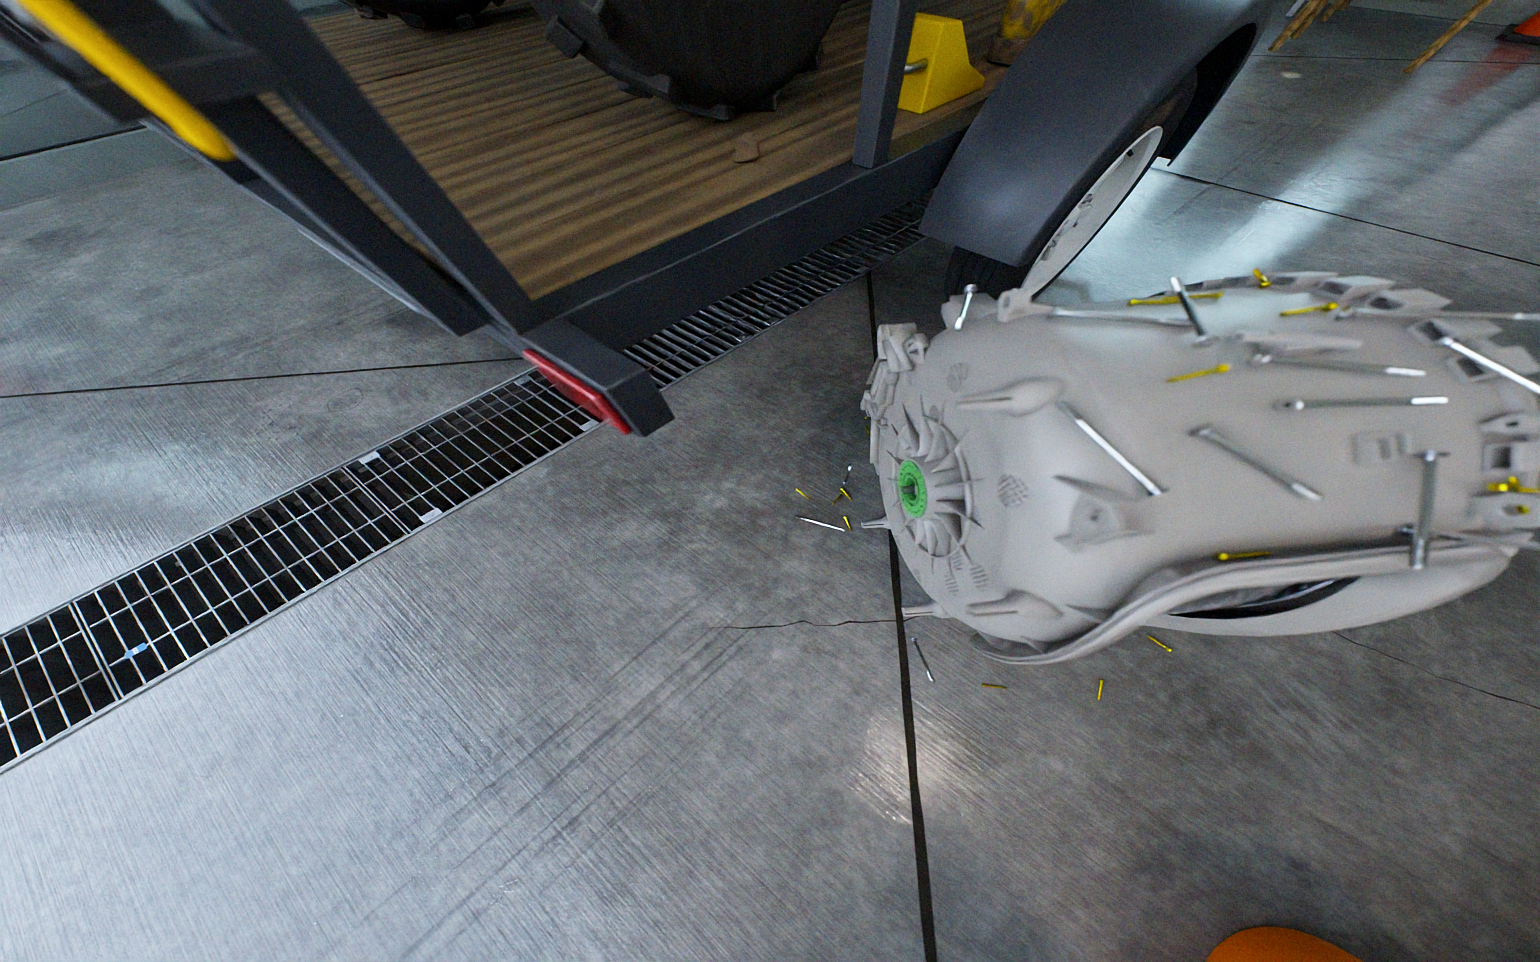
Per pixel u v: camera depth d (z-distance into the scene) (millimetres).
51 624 694
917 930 500
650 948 494
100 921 512
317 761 594
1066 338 307
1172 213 1296
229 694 639
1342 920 501
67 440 888
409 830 553
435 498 1071
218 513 798
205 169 1500
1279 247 1197
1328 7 2360
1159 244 1212
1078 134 548
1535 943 490
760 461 845
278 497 814
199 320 1079
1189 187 1375
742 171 544
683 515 785
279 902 519
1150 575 287
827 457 848
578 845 543
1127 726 604
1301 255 1177
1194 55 498
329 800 571
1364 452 261
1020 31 683
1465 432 265
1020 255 656
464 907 515
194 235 1282
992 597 381
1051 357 301
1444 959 484
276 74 188
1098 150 544
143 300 1123
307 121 233
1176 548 277
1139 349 292
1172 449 264
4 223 1327
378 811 564
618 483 823
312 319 1079
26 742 616
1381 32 2135
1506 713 608
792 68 593
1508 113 1634
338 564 746
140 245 1257
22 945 502
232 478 837
